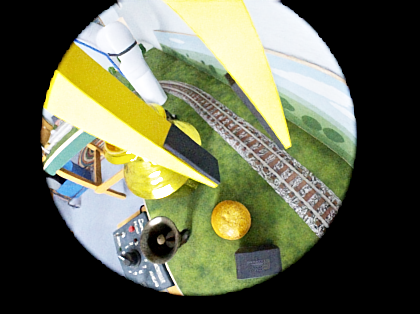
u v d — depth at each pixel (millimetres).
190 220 293
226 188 307
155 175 223
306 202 230
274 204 257
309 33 193
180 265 246
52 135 842
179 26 590
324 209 216
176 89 596
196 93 543
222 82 534
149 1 651
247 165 321
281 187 266
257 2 233
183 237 262
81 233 1295
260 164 308
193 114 484
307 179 254
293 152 300
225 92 494
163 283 249
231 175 320
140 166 228
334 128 237
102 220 1318
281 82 294
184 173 58
